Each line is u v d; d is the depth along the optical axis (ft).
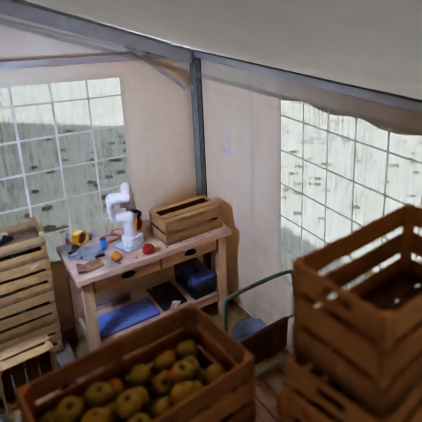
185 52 12.948
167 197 14.010
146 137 13.126
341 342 3.536
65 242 11.711
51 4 7.129
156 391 5.207
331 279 4.198
